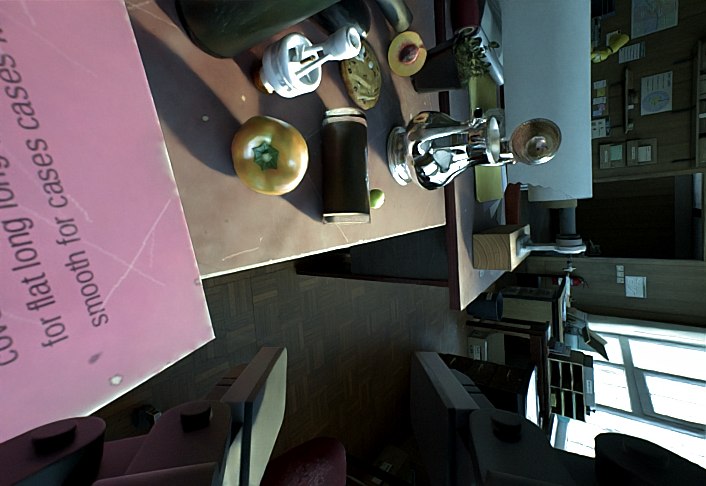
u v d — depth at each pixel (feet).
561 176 2.825
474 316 11.377
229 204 1.132
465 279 2.910
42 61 0.338
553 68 2.787
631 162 16.355
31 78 0.332
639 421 10.288
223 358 3.845
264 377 0.253
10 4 0.323
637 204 28.561
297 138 1.077
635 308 17.041
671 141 15.740
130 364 0.393
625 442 0.173
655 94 15.888
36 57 0.335
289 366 4.655
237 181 1.159
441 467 0.225
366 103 1.746
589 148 2.828
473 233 3.123
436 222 2.576
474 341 10.718
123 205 0.389
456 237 2.766
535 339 9.580
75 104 0.357
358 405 5.953
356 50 1.006
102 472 0.170
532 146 1.937
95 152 0.369
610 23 16.632
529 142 1.941
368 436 6.188
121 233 0.387
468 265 2.985
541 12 2.804
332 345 5.409
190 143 1.027
